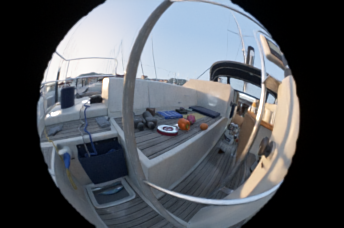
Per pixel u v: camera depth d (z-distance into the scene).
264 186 0.059
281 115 0.088
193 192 0.550
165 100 1.081
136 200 0.416
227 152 1.133
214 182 0.639
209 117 1.129
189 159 0.660
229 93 1.235
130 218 0.241
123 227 0.130
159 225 0.233
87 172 0.290
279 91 0.096
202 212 0.299
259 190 0.070
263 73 0.181
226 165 0.864
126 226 0.152
